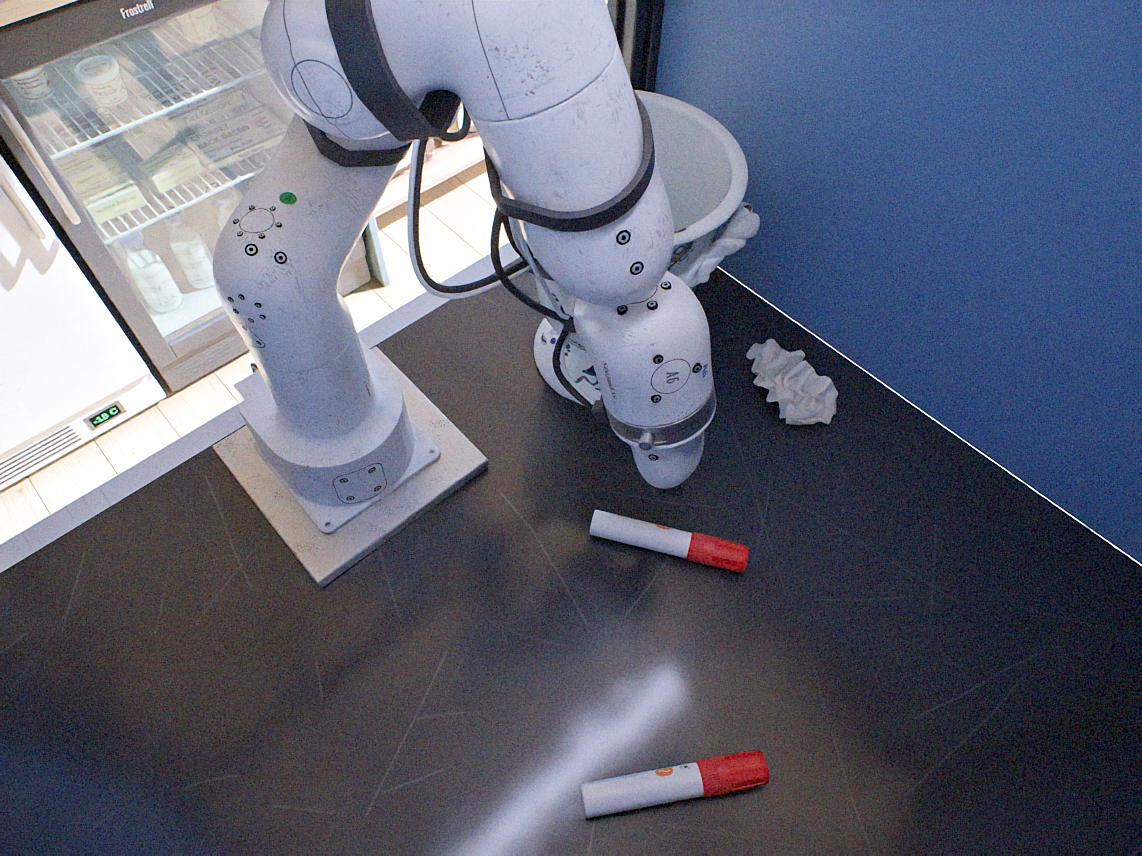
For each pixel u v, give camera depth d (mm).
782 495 740
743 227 641
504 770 603
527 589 686
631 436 541
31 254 1397
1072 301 615
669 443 536
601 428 782
